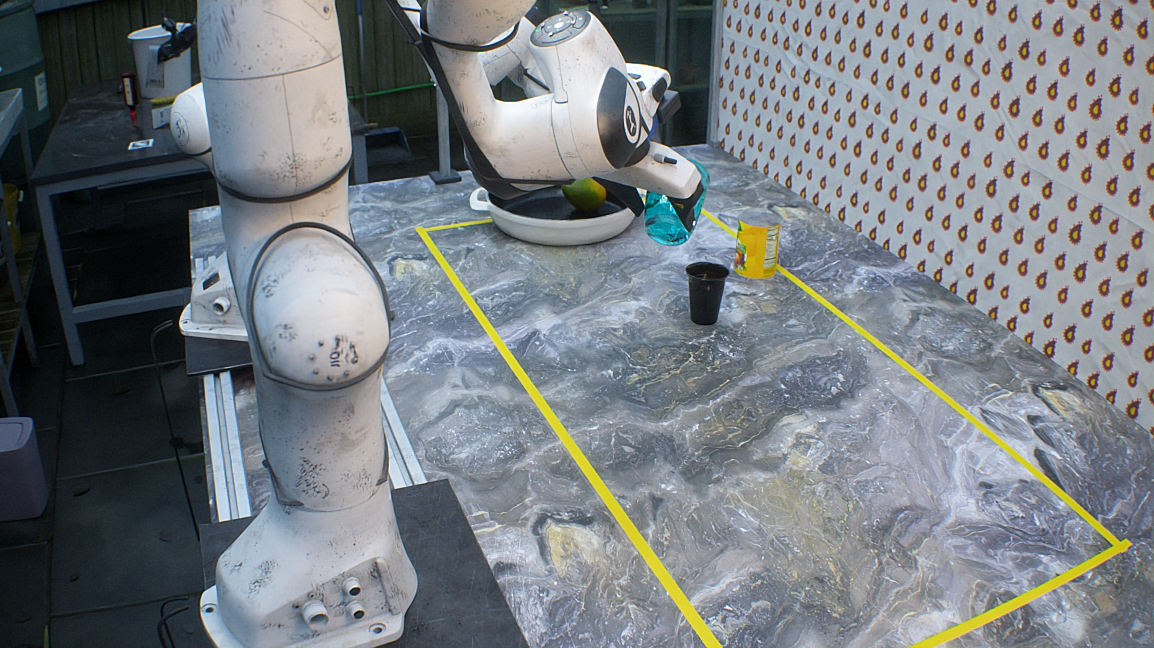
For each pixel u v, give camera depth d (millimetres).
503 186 1021
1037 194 1417
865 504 1138
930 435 1265
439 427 1297
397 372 1425
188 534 2416
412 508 1069
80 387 3061
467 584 960
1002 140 1471
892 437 1264
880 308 1606
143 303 3155
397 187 2134
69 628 2062
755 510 1135
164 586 2231
